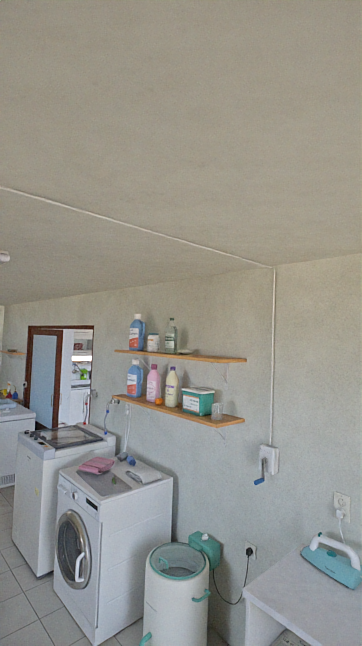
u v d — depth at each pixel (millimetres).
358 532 1561
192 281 2478
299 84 577
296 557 1635
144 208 1165
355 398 1608
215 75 564
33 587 2443
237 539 2049
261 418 1979
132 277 2552
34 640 2020
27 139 773
